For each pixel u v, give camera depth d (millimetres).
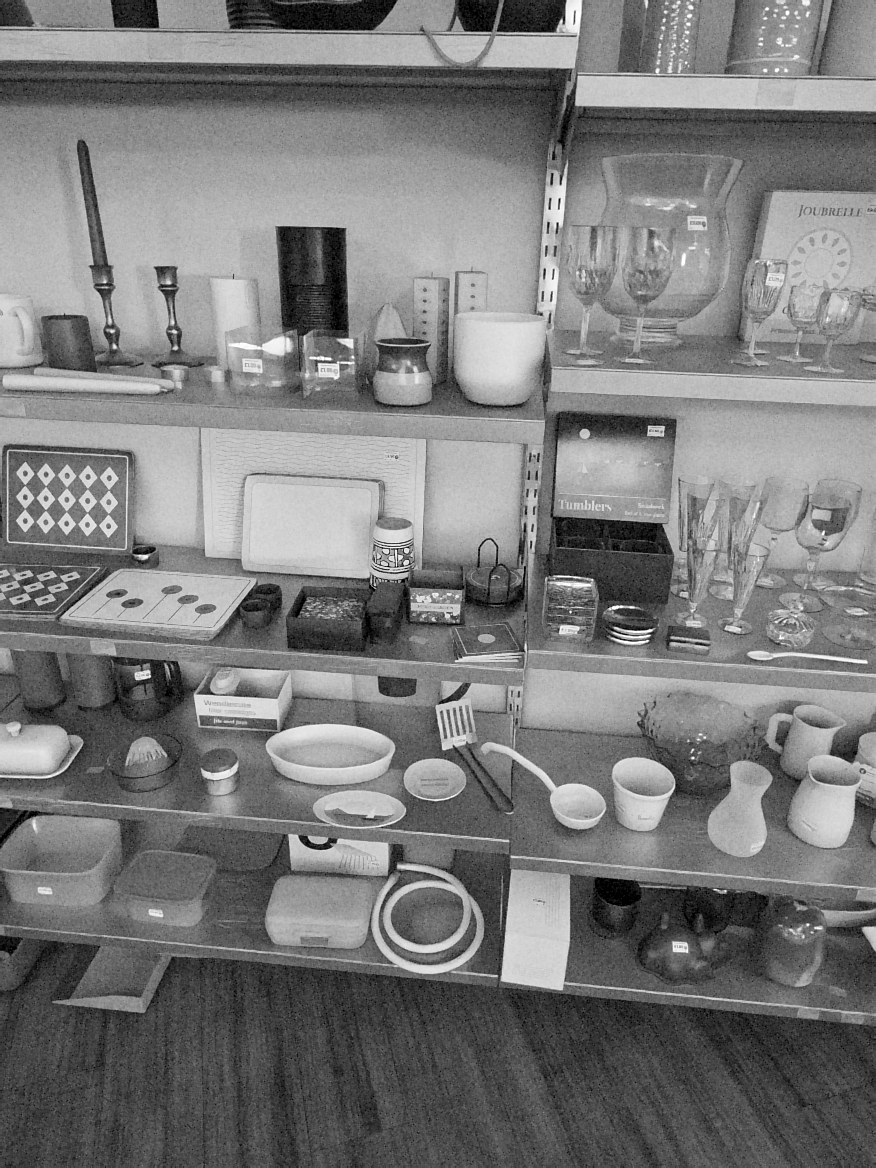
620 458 1243
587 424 1241
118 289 1252
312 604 1160
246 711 1436
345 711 1520
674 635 1057
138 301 1257
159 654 1123
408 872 1565
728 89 759
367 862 1537
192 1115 1432
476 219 1157
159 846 1611
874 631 1136
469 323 928
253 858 1578
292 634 1099
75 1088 1471
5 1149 1372
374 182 1148
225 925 1437
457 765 1379
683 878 1215
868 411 1224
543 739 1507
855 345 1125
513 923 1307
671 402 1247
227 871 1555
